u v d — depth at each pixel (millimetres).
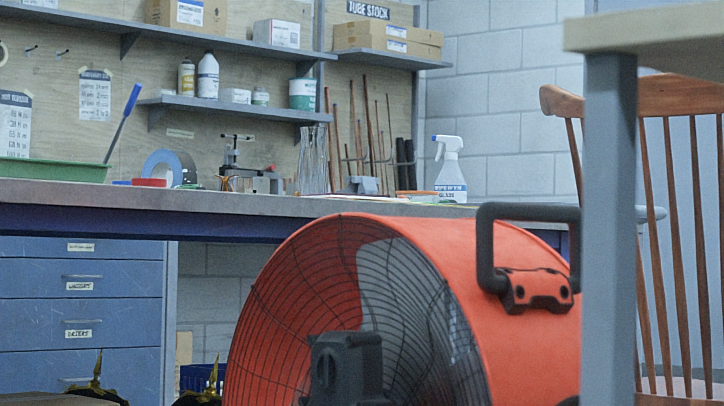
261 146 6354
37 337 4749
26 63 5485
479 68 6955
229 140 6220
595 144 1233
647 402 2548
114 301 4976
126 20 5829
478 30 6972
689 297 6114
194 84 6083
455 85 7058
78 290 4869
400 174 6936
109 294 4962
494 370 1695
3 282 4659
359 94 6800
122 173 5805
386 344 2031
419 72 7157
